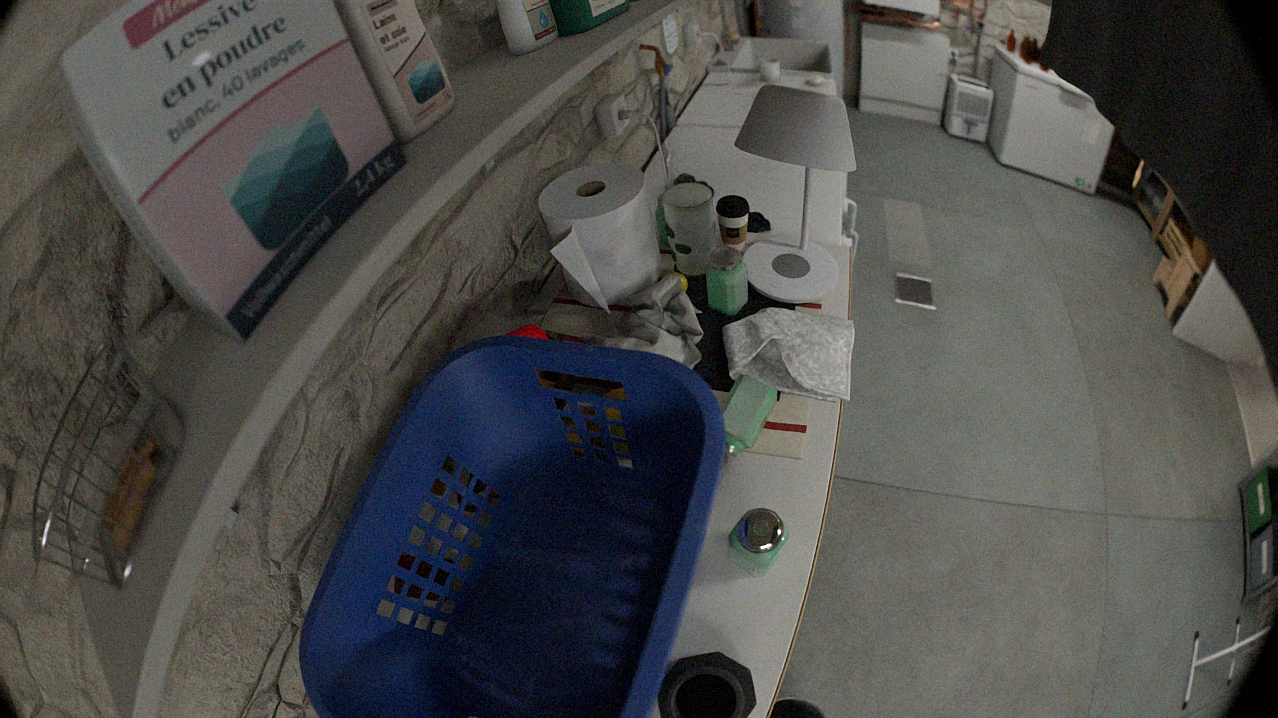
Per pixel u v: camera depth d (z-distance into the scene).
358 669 0.373
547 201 0.787
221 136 0.193
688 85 1.621
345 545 0.405
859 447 1.499
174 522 0.166
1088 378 1.333
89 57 0.071
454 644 0.529
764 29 2.425
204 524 0.171
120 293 0.235
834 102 0.541
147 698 0.097
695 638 0.501
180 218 0.183
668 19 1.311
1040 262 1.790
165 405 0.210
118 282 0.231
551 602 0.560
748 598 0.519
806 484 0.596
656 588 0.549
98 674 0.139
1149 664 0.482
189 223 0.190
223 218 0.215
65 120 0.117
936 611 1.072
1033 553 1.046
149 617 0.126
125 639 0.114
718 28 1.932
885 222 2.185
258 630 0.395
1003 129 2.193
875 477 1.416
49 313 0.154
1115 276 1.582
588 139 1.014
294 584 0.464
